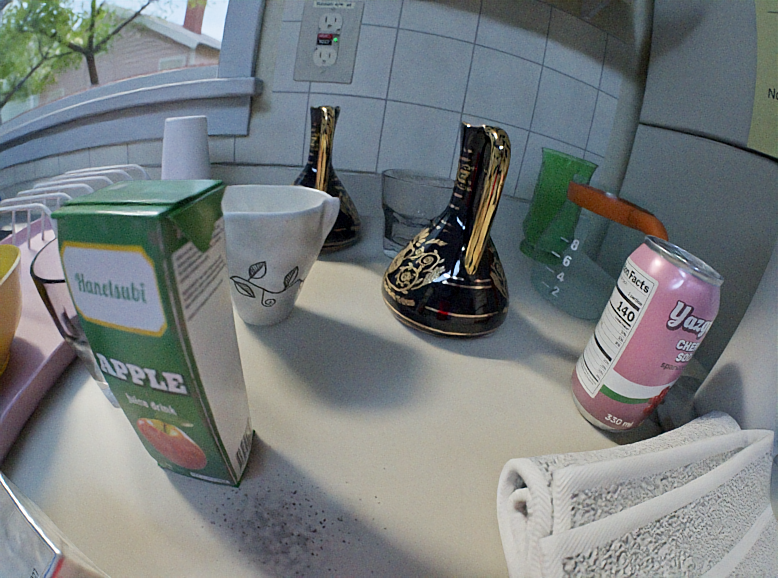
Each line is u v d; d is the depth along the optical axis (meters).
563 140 0.427
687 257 0.147
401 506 0.123
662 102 0.316
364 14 0.326
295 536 0.102
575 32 0.332
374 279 0.299
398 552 0.104
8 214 0.332
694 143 0.274
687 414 0.164
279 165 0.434
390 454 0.146
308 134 0.411
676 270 0.120
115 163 0.387
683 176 0.303
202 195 0.072
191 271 0.072
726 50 0.169
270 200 0.219
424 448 0.152
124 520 0.081
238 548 0.091
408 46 0.354
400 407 0.174
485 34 0.345
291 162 0.430
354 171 0.448
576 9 0.313
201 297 0.078
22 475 0.066
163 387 0.078
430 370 0.204
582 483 0.092
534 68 0.369
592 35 0.332
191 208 0.066
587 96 0.387
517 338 0.250
